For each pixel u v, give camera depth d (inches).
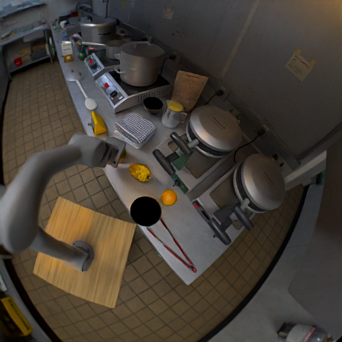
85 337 18.07
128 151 29.06
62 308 23.98
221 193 23.77
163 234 21.46
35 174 5.63
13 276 23.63
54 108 74.51
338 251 4.16
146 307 32.43
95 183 57.16
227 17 23.10
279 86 22.06
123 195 24.00
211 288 39.43
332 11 7.45
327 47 11.55
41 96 77.90
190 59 36.59
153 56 29.21
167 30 37.46
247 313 26.80
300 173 23.73
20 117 65.54
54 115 71.76
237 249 50.38
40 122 67.22
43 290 25.93
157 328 26.86
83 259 12.38
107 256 16.87
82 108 33.03
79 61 45.46
